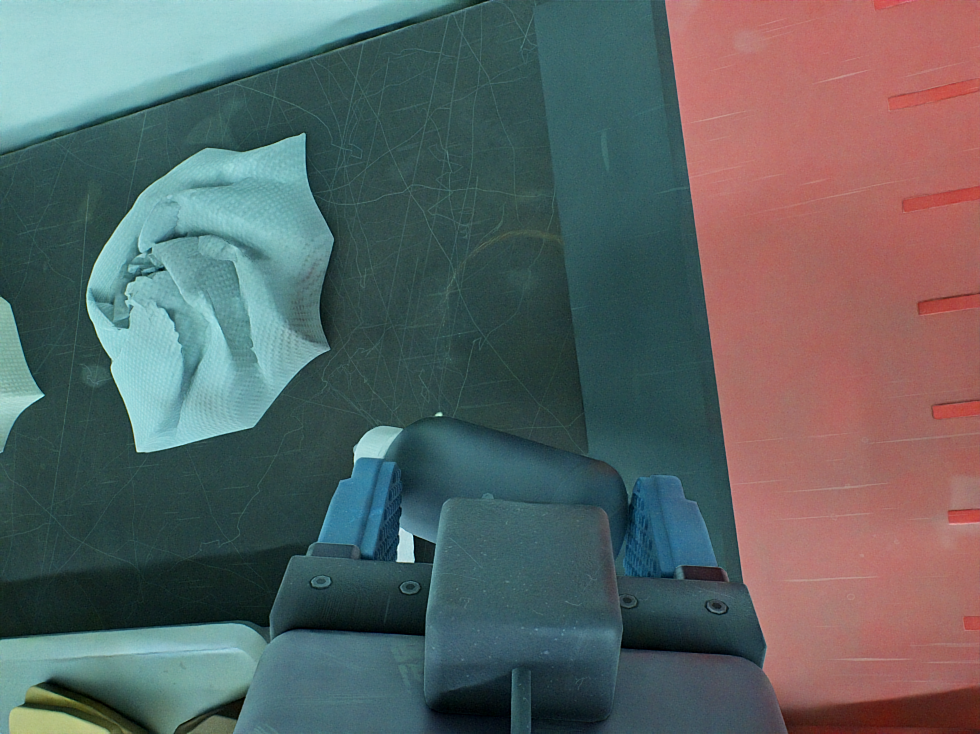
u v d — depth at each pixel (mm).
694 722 161
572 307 324
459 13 341
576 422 324
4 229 436
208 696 384
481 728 158
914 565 277
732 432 298
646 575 226
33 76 395
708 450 298
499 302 335
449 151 343
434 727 157
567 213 324
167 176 364
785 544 292
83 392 417
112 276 365
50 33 357
